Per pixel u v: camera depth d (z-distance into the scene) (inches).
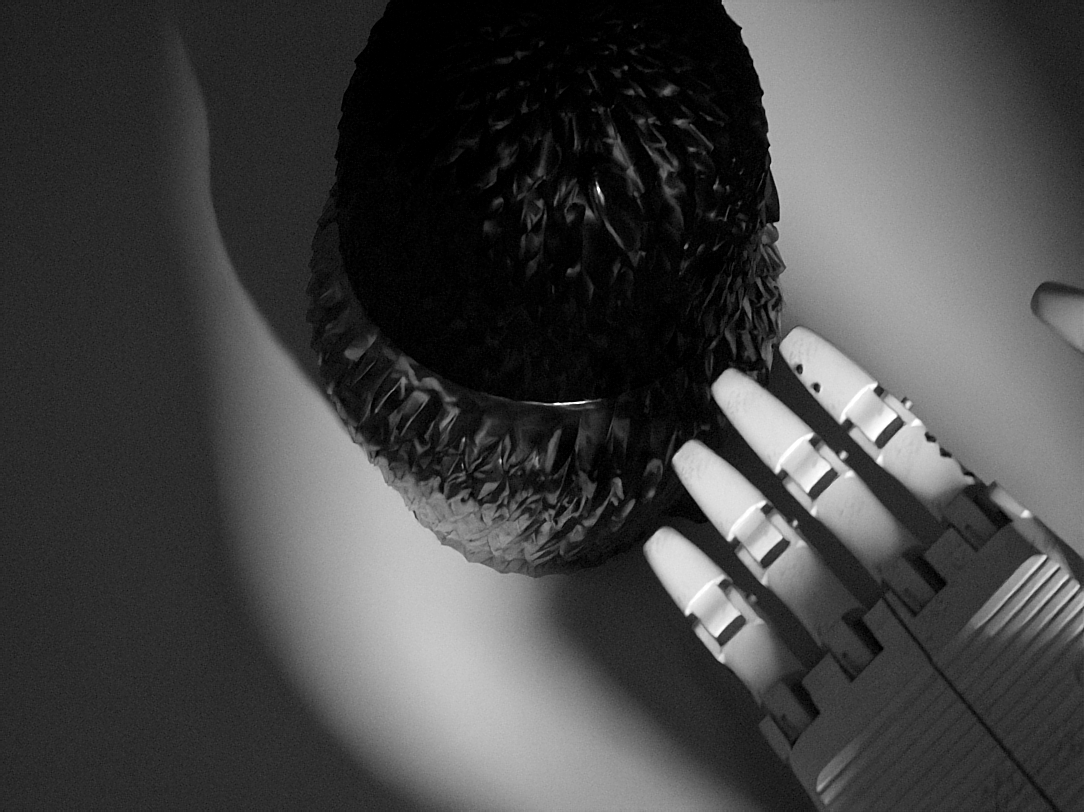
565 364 20.80
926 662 14.94
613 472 22.05
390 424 22.28
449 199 19.58
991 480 27.27
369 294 21.58
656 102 19.73
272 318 28.50
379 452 22.88
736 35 21.13
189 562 26.07
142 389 27.69
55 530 26.28
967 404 28.02
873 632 15.85
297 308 28.62
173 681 25.03
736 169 20.36
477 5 20.21
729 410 18.08
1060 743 13.48
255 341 28.24
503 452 21.80
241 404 27.60
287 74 31.38
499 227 19.53
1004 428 27.80
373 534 26.44
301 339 28.29
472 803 24.21
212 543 26.26
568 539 23.81
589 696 25.14
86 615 25.53
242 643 25.40
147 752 24.42
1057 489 27.22
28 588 25.73
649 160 19.59
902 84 31.75
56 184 29.89
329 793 24.21
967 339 28.71
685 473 18.04
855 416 17.24
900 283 29.28
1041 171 30.76
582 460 21.82
